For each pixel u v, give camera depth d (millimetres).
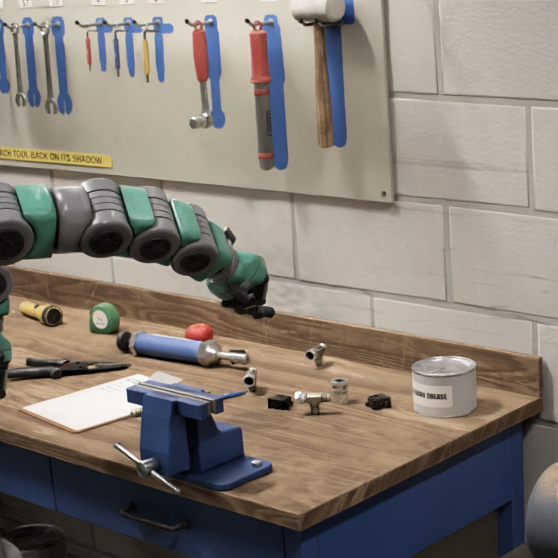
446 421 2868
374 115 3059
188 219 2158
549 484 2504
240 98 3282
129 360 3358
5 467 3044
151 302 3632
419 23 2941
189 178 3448
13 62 3751
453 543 3245
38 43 3669
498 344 3029
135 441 2846
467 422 2857
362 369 3207
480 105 2903
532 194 2883
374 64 3024
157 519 2766
